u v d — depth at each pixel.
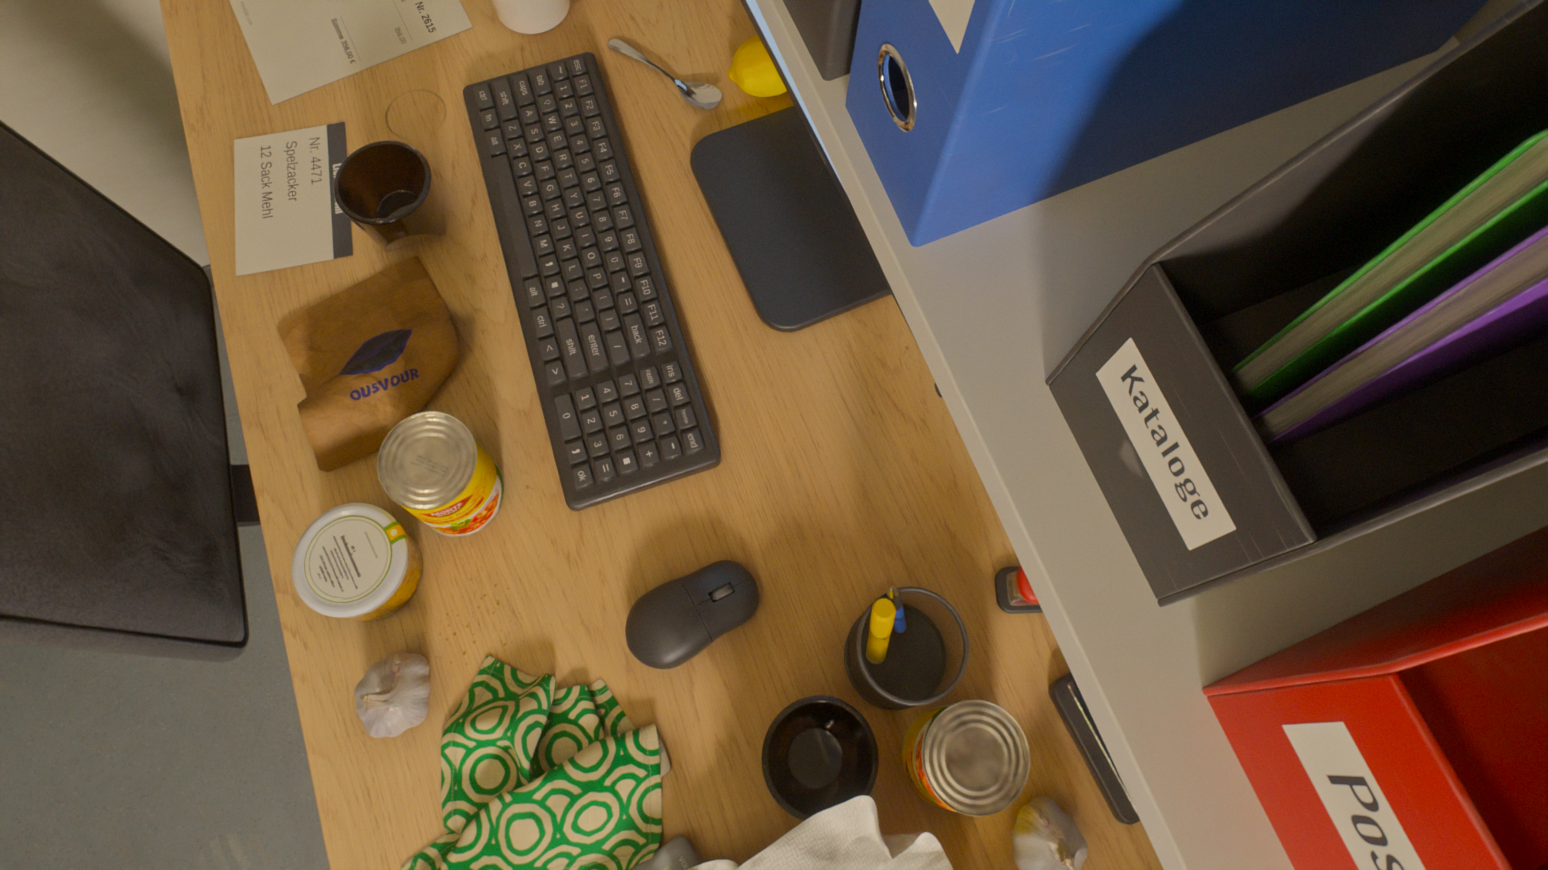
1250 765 0.347
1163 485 0.342
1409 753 0.263
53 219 0.854
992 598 0.844
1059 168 0.416
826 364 0.919
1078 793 0.788
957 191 0.394
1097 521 0.387
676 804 0.771
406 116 0.999
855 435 0.894
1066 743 0.802
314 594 0.755
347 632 0.807
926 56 0.349
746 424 0.893
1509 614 0.253
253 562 1.533
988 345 0.413
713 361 0.914
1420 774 0.261
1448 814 0.256
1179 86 0.393
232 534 0.994
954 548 0.859
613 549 0.844
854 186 0.446
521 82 0.995
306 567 0.762
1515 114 0.316
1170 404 0.321
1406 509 0.257
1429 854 0.269
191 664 1.472
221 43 1.022
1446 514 0.395
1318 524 0.386
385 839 0.751
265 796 1.410
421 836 0.753
